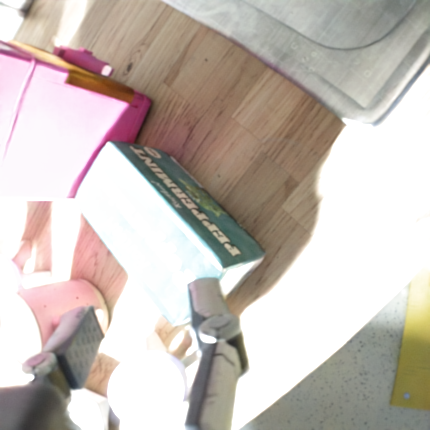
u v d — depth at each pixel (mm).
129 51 360
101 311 341
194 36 322
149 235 252
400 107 240
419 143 235
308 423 1172
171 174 292
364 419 1076
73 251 403
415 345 996
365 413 1076
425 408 967
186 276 238
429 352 973
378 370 1062
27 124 243
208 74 316
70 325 118
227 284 254
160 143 341
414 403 986
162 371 275
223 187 311
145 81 350
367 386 1077
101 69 284
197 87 321
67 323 120
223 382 77
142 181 254
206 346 89
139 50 354
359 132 256
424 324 985
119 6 369
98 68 280
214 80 313
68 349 104
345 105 256
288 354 284
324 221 270
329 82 263
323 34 427
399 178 243
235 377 84
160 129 341
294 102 279
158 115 342
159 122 342
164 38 339
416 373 990
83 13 398
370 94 249
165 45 338
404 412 1011
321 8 426
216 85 312
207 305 111
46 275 417
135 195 258
